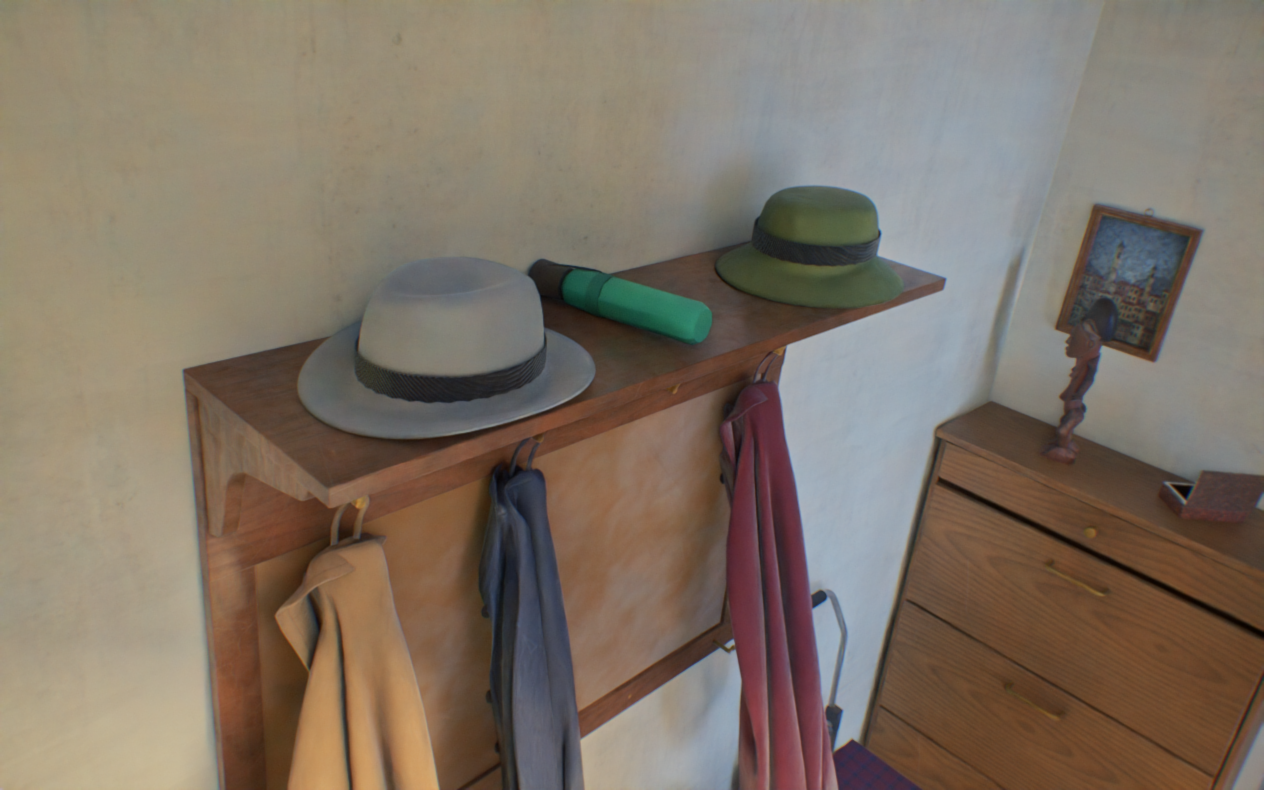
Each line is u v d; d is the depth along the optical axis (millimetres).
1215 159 2055
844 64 1553
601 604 1601
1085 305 2294
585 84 1192
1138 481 2200
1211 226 2087
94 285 881
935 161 1873
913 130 1775
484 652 1432
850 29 1530
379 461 842
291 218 987
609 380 1032
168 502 1008
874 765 2268
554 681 1324
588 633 1605
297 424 886
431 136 1065
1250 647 1973
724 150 1422
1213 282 2109
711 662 1979
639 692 1778
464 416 918
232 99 905
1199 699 2067
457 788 1506
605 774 1838
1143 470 2250
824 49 1502
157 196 891
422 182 1078
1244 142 2013
